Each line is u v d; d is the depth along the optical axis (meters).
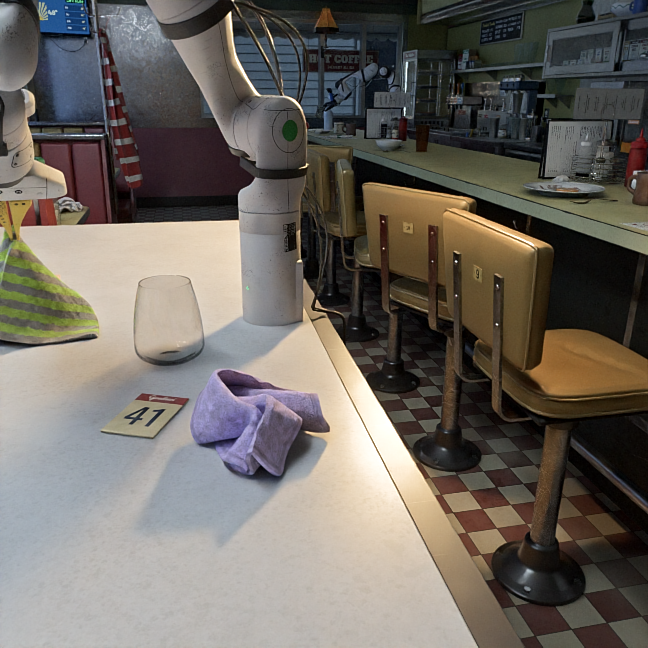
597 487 2.139
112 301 1.072
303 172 0.913
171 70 7.005
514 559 1.744
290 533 0.506
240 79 0.882
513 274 1.242
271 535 0.503
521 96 5.635
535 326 1.239
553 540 1.691
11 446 0.628
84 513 0.528
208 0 0.752
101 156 3.362
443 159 3.286
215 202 7.588
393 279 2.720
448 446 2.273
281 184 0.891
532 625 1.580
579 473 2.222
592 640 1.538
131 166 3.417
